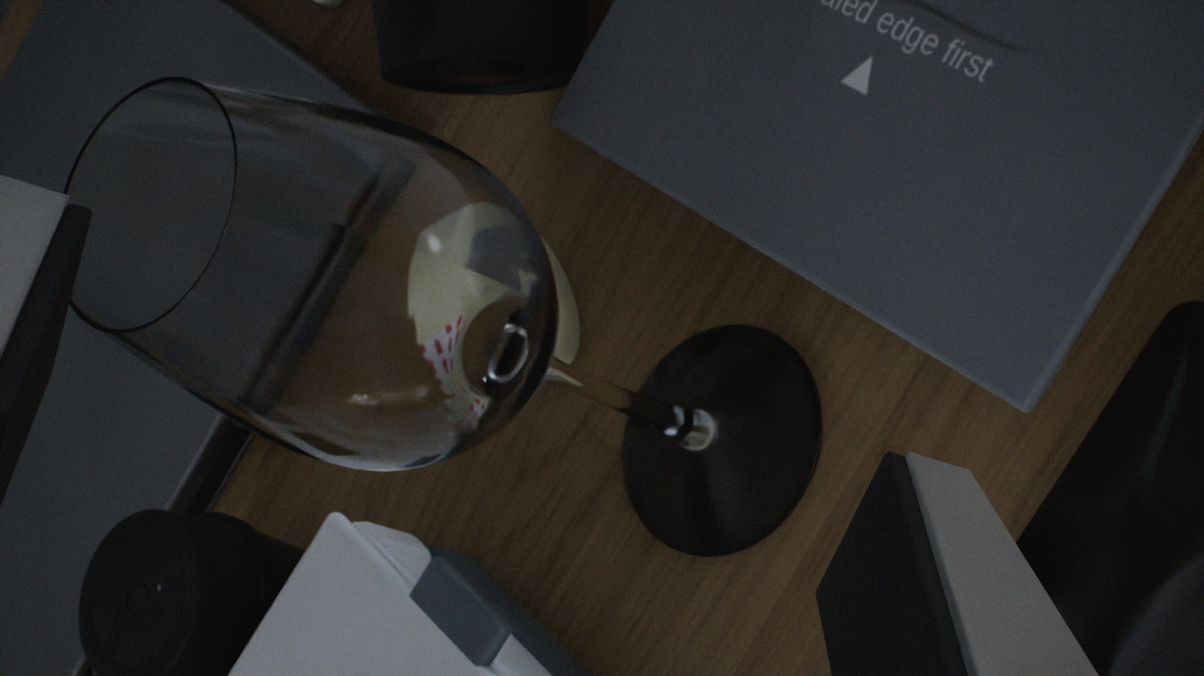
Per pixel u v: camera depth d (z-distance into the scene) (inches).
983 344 21.79
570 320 26.19
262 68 29.70
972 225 22.15
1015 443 22.38
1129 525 21.03
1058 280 21.41
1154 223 21.91
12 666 30.38
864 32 23.46
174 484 29.04
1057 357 21.27
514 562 26.23
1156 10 21.35
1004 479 22.37
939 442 22.93
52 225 6.26
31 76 33.04
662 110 25.03
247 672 24.79
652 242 25.93
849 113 23.39
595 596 25.35
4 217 6.20
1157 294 21.73
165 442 29.33
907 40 23.09
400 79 26.97
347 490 28.24
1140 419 21.19
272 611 24.74
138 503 29.42
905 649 6.33
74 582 29.91
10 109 33.21
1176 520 20.74
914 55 22.99
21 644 30.35
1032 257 21.64
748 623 23.96
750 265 24.95
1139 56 21.36
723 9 24.78
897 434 23.27
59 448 30.73
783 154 23.83
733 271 25.09
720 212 24.20
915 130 22.82
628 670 24.84
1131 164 21.18
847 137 23.34
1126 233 21.06
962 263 22.13
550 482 26.14
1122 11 21.58
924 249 22.45
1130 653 20.75
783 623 23.67
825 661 23.25
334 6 30.01
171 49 31.04
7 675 30.40
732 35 24.62
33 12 34.89
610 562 25.32
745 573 24.12
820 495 23.72
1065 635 6.33
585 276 26.47
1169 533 20.76
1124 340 21.85
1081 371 22.08
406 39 25.59
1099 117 21.50
